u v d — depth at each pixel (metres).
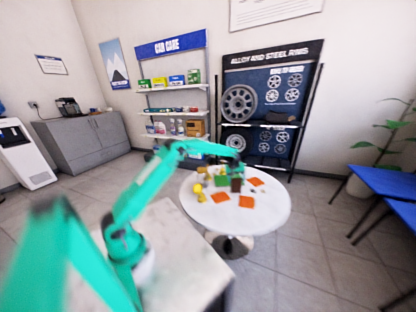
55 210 0.168
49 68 2.219
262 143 2.058
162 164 0.480
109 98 2.940
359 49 1.318
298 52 1.463
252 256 1.071
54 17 2.193
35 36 2.055
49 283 0.102
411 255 1.015
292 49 1.471
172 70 2.110
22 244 0.130
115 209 0.484
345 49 1.353
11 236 1.359
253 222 0.724
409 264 0.967
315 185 1.783
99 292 0.260
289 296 0.855
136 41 2.166
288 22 1.428
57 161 2.367
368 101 1.440
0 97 1.870
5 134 1.800
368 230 0.998
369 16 1.218
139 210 0.479
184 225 0.743
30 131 2.150
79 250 0.213
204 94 2.070
